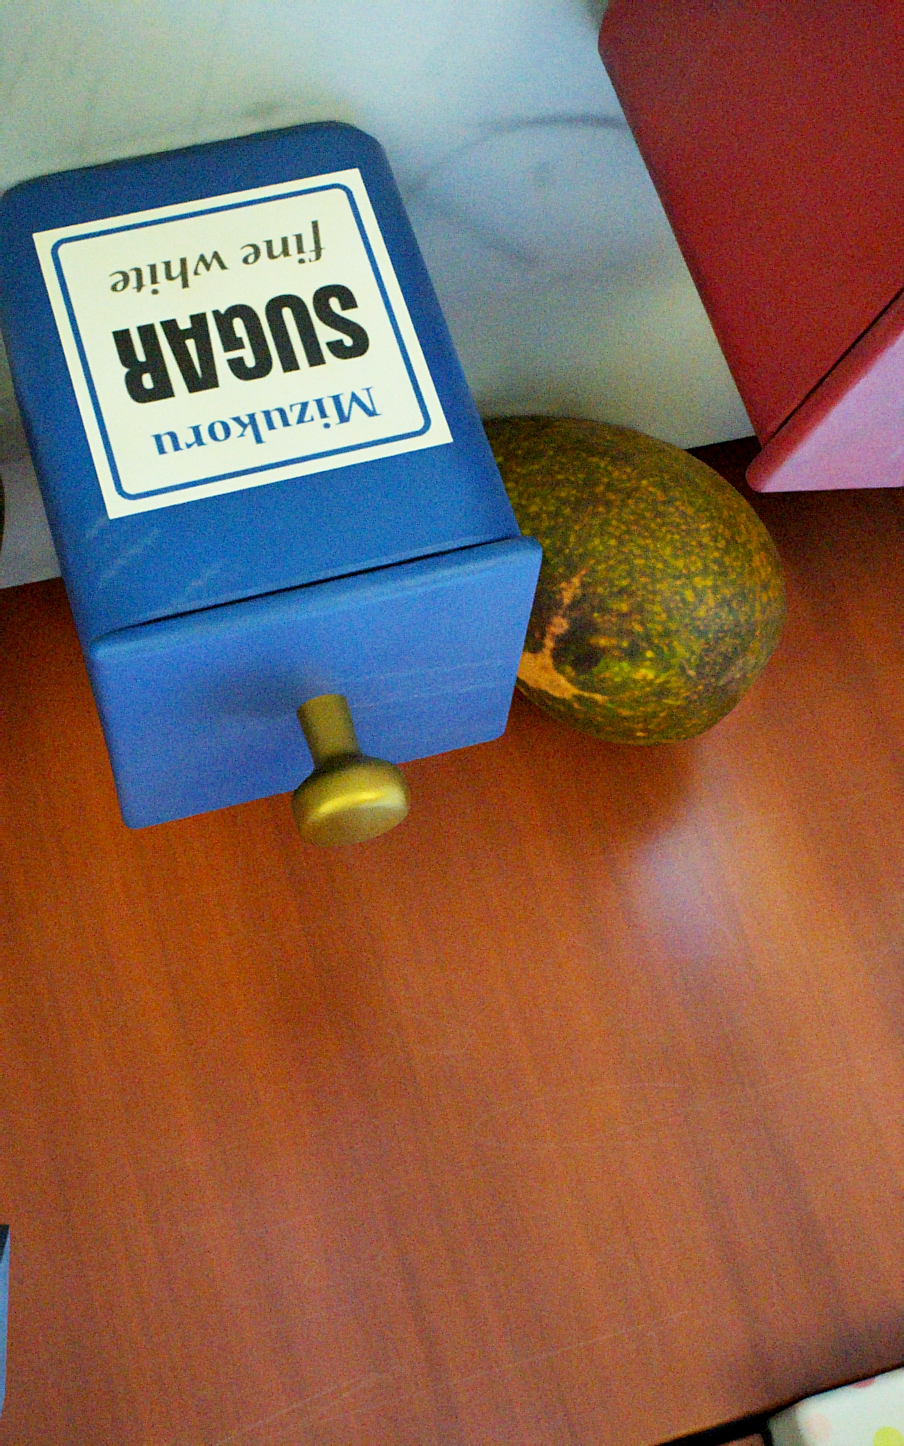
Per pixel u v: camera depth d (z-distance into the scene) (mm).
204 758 411
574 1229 522
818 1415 488
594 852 563
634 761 575
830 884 567
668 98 388
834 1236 528
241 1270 508
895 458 381
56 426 383
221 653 372
